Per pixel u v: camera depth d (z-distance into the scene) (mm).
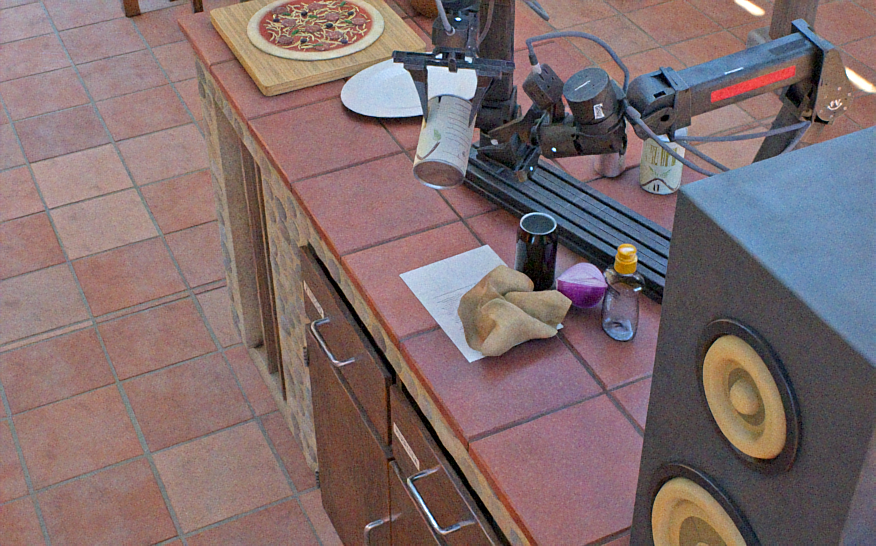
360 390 2258
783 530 1218
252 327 3210
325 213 2209
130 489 2997
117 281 3599
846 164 1241
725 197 1202
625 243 2064
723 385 1238
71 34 4734
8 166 4061
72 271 3643
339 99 2501
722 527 1300
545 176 2213
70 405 3217
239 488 2994
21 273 3637
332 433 2532
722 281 1192
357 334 2180
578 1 4868
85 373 3308
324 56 2567
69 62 4572
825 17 4735
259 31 2654
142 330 3435
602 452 1764
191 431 3140
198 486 3001
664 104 1643
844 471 1100
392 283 2057
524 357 1916
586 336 1950
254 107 2484
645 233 2082
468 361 1911
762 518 1248
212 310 3494
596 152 1678
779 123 1773
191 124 4235
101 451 3094
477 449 1772
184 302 3523
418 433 2005
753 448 1201
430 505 2058
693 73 1670
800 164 1242
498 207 2218
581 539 1647
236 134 2856
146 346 3385
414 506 2129
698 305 1244
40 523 2925
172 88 4423
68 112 4309
